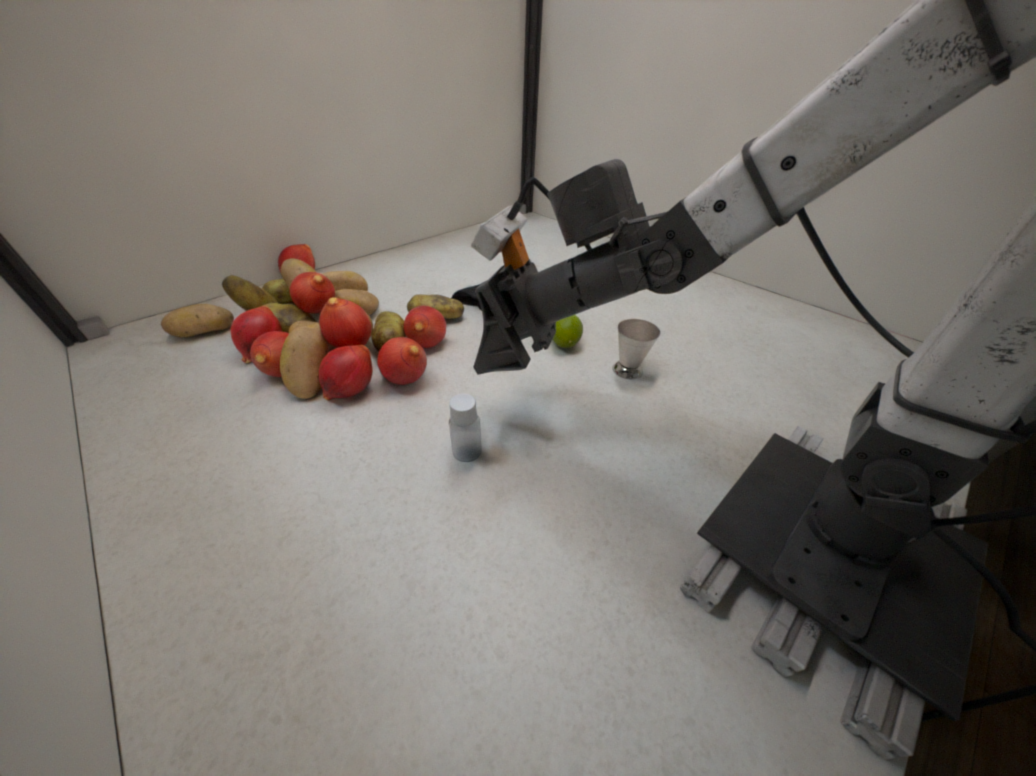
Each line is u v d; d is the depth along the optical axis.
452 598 0.364
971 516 0.279
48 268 0.619
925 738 0.854
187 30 0.594
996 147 0.548
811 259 0.761
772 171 0.251
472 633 0.342
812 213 0.728
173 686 0.312
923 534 0.289
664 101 0.824
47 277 0.623
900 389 0.269
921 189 0.617
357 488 0.453
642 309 0.774
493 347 0.442
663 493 0.452
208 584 0.371
